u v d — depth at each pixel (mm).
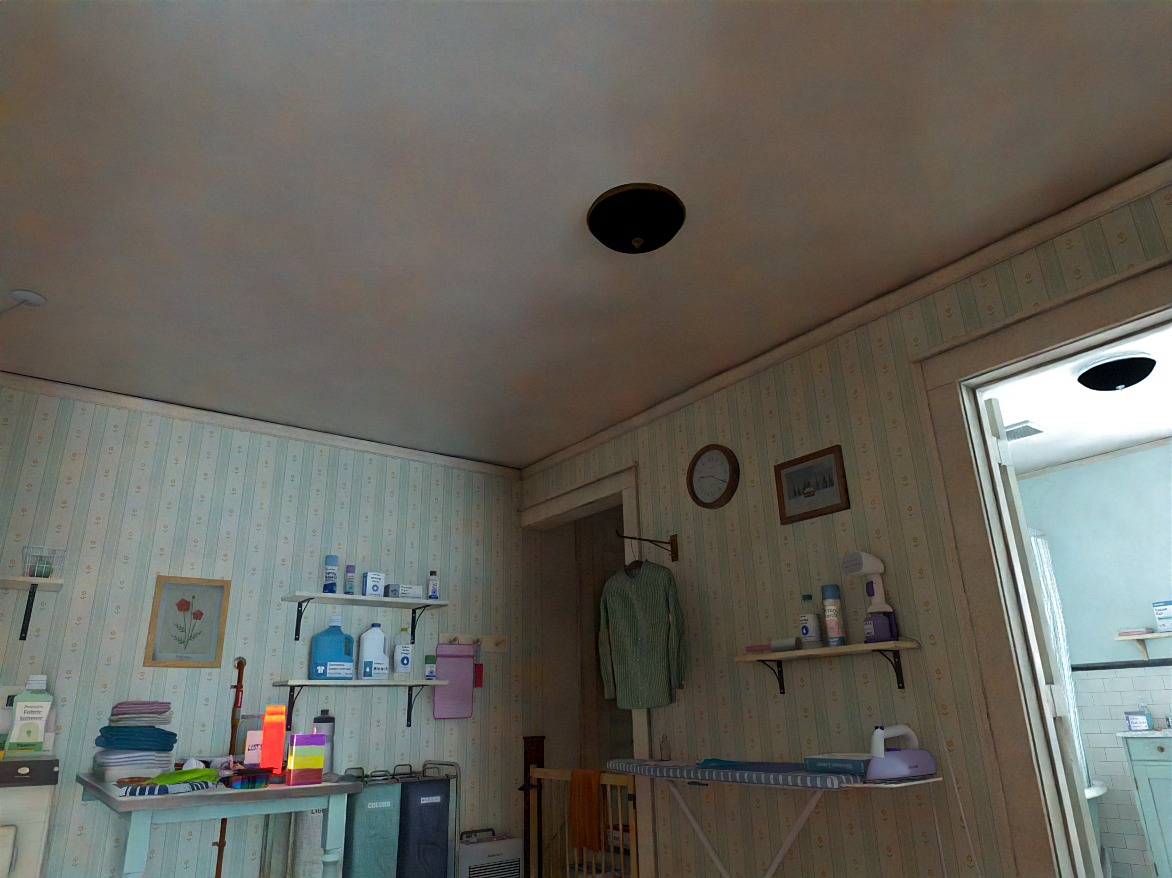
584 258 2440
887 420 2617
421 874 3155
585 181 2083
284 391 3367
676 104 1823
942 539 2380
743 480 3104
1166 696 4111
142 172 1991
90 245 2289
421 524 4042
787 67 1724
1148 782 3829
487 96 1783
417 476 4110
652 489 3552
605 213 2129
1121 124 1917
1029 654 2176
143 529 3236
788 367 3020
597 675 4474
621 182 2091
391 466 4033
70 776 2842
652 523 3508
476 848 3391
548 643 4307
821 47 1672
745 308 2777
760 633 2890
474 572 4152
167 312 2683
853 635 2570
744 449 3131
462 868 3335
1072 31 1642
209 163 1968
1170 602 4095
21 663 2851
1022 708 2086
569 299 2682
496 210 2193
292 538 3609
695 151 1981
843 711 2547
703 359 3176
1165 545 4255
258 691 3327
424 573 3971
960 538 2316
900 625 2440
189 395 3378
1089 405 3802
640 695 3020
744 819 2789
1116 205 2133
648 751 3223
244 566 3442
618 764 2931
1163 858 3719
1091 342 2167
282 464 3682
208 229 2235
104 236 2249
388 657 3725
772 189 2136
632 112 1844
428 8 1552
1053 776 2067
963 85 1785
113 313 2678
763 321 2875
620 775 3385
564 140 1929
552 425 3863
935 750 2275
